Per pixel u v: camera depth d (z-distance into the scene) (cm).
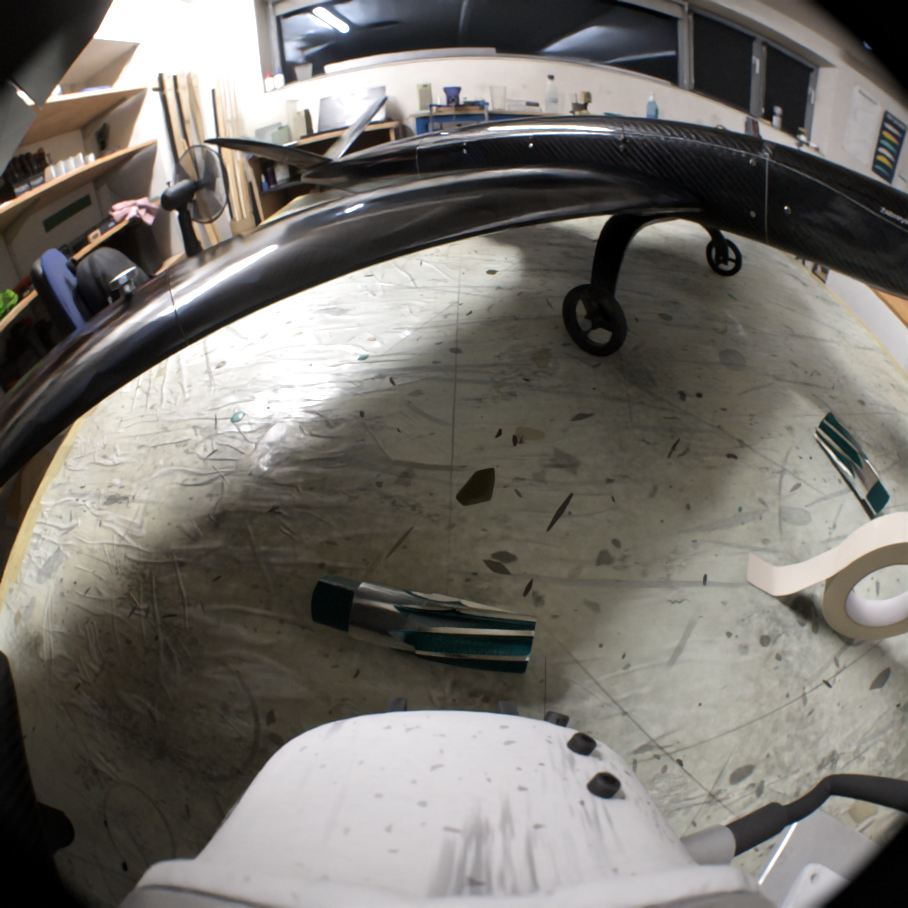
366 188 64.2
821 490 20.6
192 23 77.9
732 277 44.3
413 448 25.6
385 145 53.6
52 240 92.1
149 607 18.4
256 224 172.4
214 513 23.0
